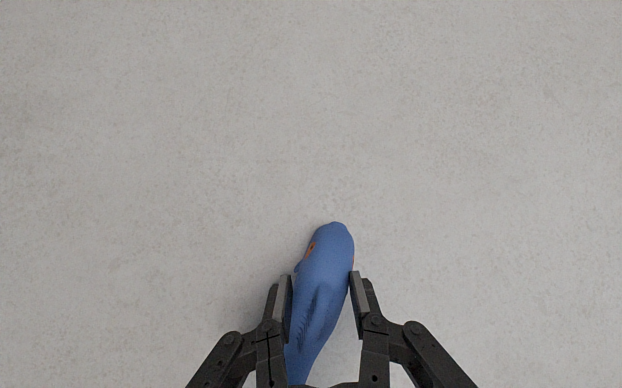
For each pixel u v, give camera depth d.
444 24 0.259
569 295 0.231
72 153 0.232
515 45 0.259
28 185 0.228
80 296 0.218
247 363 0.116
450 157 0.243
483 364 0.222
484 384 0.220
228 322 0.220
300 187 0.235
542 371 0.223
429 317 0.225
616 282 0.234
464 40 0.258
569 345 0.226
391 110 0.247
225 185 0.233
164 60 0.246
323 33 0.254
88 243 0.224
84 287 0.219
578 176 0.245
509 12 0.263
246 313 0.221
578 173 0.245
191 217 0.229
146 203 0.229
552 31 0.262
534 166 0.245
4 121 0.234
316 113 0.244
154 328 0.217
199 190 0.232
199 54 0.247
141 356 0.214
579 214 0.241
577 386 0.222
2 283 0.218
